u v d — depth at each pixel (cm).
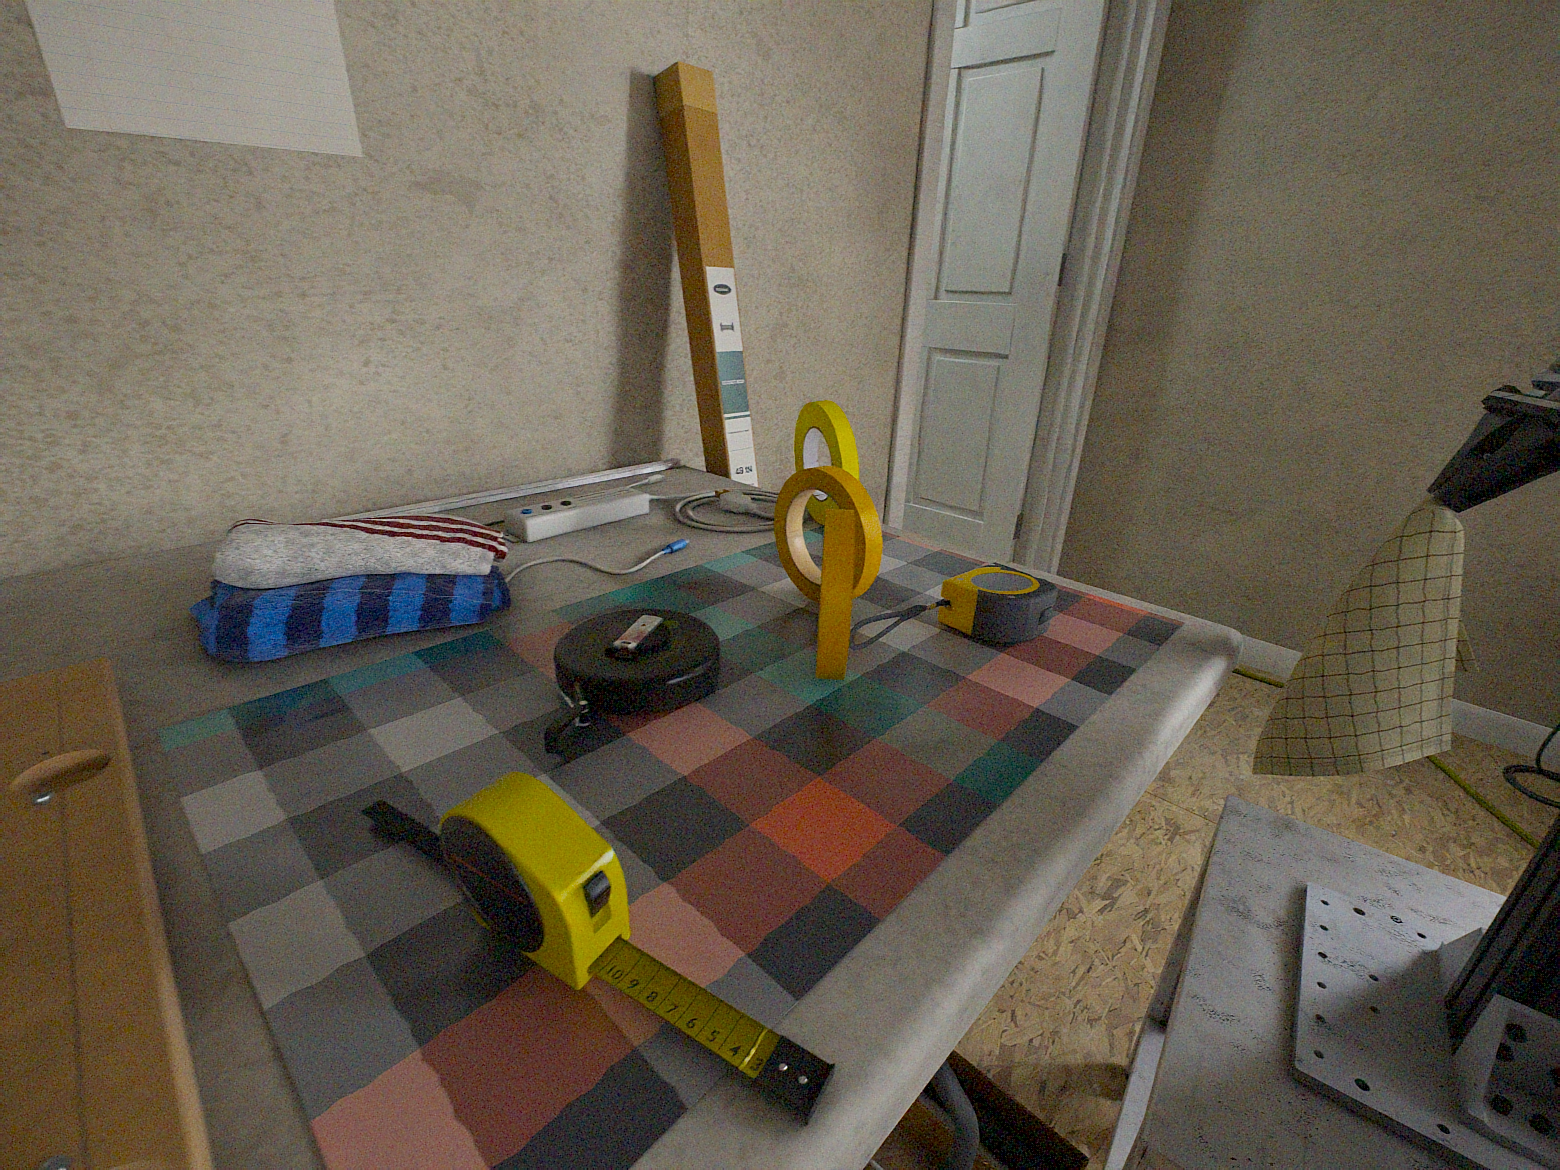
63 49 51.3
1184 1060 49.8
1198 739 169.8
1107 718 42.8
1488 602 166.1
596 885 24.2
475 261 77.3
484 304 79.4
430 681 43.8
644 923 27.7
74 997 21.9
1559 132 139.0
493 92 73.4
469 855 25.4
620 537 70.2
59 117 52.3
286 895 28.2
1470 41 143.9
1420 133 152.9
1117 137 186.8
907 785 36.2
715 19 89.1
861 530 50.6
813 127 106.0
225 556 44.4
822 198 111.8
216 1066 22.0
